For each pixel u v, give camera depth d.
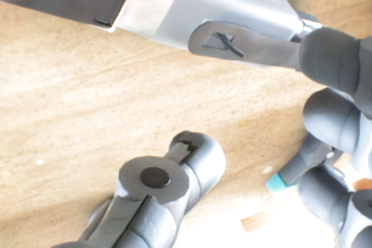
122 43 0.312
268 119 0.426
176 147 0.147
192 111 0.382
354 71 0.122
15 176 0.358
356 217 0.137
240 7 0.275
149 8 0.254
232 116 0.405
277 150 0.466
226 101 0.389
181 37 0.272
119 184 0.125
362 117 0.135
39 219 0.402
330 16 0.368
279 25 0.295
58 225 0.417
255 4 0.281
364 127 0.134
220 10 0.269
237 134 0.424
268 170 0.484
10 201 0.374
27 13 0.275
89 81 0.323
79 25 0.292
